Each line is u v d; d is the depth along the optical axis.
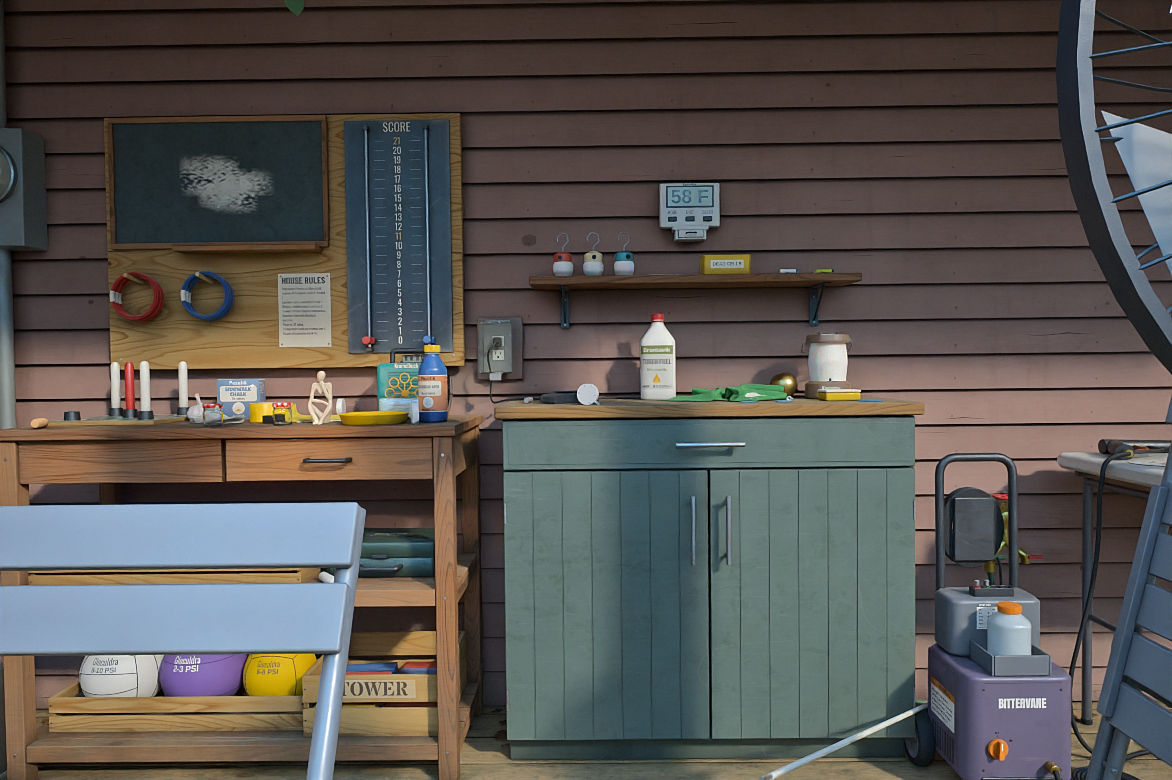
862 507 1.959
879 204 2.345
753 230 2.355
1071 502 2.371
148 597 0.719
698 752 2.052
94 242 2.372
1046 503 2.371
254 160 2.311
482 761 2.053
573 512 1.966
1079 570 2.377
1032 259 2.351
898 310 2.353
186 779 1.980
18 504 1.930
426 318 2.320
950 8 2.334
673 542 1.966
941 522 1.995
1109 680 1.099
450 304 2.318
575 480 1.964
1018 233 2.345
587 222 2.363
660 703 1.977
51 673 2.403
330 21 2.350
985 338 2.355
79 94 2.364
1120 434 2.363
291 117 2.300
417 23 2.347
